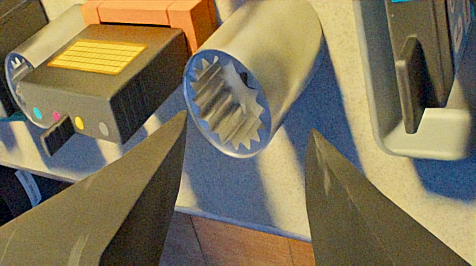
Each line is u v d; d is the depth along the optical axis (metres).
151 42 0.199
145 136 0.282
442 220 0.199
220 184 0.266
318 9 0.185
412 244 0.103
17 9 0.263
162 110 0.263
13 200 1.798
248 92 0.185
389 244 0.101
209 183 0.270
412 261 0.097
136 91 0.184
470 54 0.157
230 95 0.190
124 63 0.190
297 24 0.177
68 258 0.084
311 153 0.152
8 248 0.084
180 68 0.204
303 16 0.180
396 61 0.111
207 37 0.209
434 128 0.170
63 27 0.242
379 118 0.169
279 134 0.226
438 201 0.196
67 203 0.098
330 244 0.131
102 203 0.100
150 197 0.115
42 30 0.241
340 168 0.133
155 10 0.207
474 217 0.190
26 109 0.250
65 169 0.354
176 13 0.201
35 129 0.351
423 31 0.115
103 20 0.228
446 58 0.121
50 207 0.096
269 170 0.240
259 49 0.162
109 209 0.099
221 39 0.164
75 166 0.344
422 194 0.199
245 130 0.184
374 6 0.161
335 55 0.191
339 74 0.194
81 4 0.256
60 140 0.190
